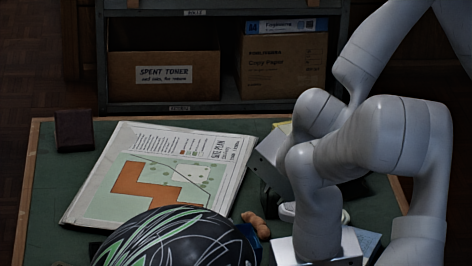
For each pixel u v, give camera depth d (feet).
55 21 16.230
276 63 13.338
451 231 11.798
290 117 8.593
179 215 5.781
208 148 8.063
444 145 4.239
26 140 13.210
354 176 4.851
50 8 16.637
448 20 6.020
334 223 5.521
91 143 8.033
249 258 5.873
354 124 4.383
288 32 13.214
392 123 4.204
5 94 14.209
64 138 8.006
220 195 7.517
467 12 5.985
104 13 12.750
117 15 12.775
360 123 4.307
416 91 14.610
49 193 7.556
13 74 14.706
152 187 7.585
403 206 7.538
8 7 16.624
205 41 14.314
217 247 5.688
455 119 13.970
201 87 13.390
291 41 13.225
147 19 14.102
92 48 14.439
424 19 14.652
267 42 13.188
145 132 8.235
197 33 14.252
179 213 5.799
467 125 13.843
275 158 6.377
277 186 6.487
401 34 5.739
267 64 13.327
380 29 5.703
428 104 4.303
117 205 7.379
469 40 6.007
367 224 7.339
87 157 7.983
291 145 6.075
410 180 12.671
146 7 12.814
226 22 14.429
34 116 13.727
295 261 5.708
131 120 8.478
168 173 7.748
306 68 13.428
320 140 5.069
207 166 7.845
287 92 13.550
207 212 5.879
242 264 5.782
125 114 13.838
